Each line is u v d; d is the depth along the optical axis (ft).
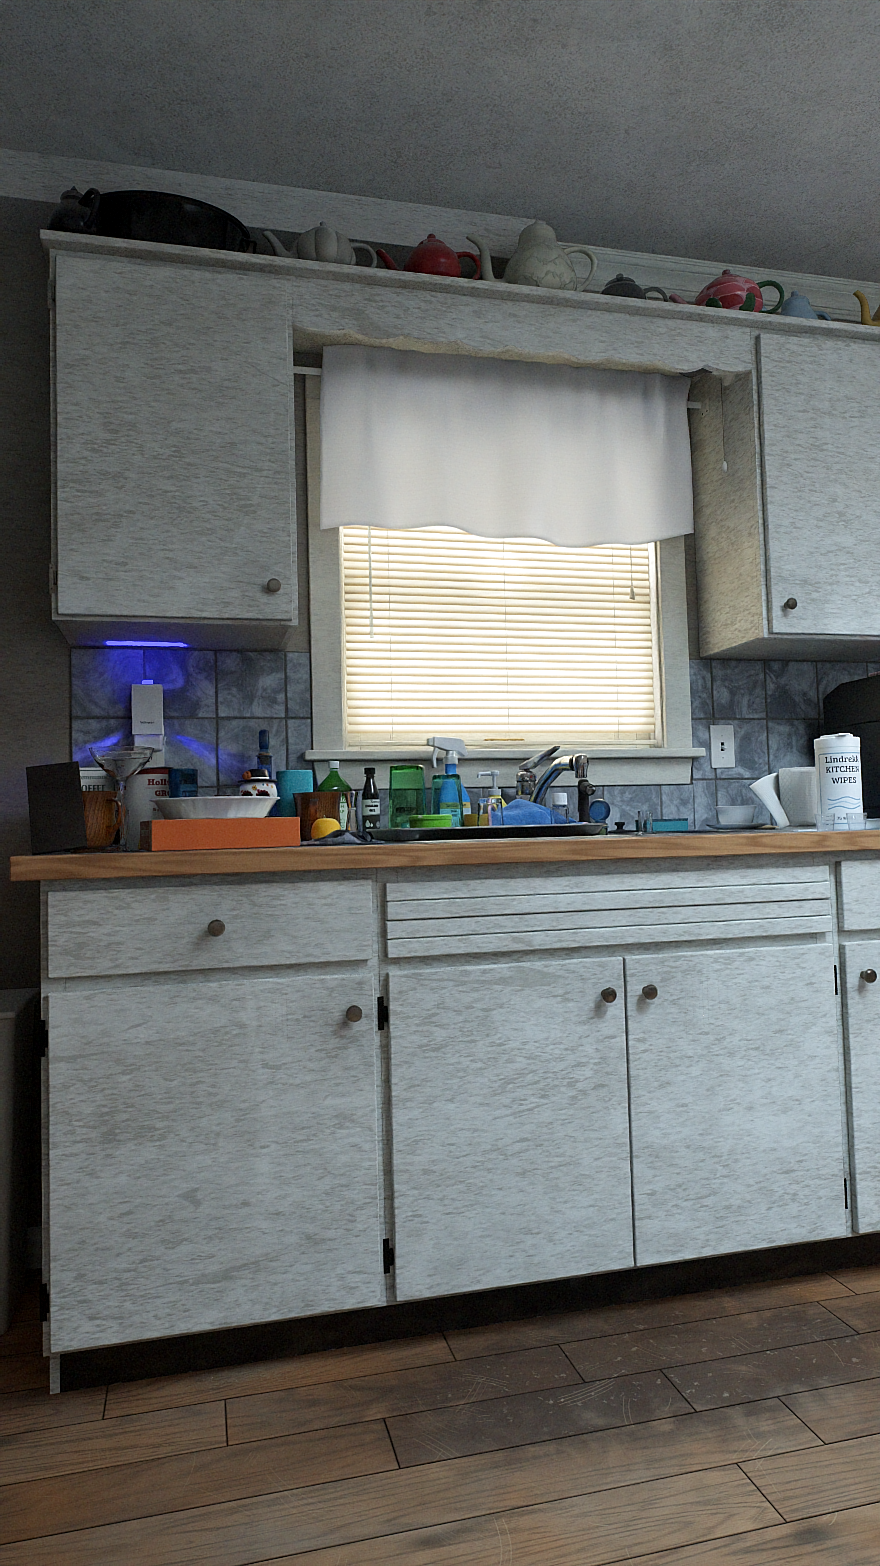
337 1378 5.477
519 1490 4.517
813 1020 6.332
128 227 6.762
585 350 7.378
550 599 8.326
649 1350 5.682
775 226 8.151
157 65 6.271
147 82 6.411
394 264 7.220
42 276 7.407
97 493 6.389
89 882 5.362
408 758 7.743
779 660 8.751
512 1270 5.752
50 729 7.240
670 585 8.492
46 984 5.279
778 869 6.346
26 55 6.163
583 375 8.053
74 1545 4.241
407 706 7.968
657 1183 6.005
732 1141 6.144
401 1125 5.640
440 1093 5.706
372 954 5.657
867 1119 6.388
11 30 5.969
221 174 7.326
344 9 5.880
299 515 7.786
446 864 5.710
